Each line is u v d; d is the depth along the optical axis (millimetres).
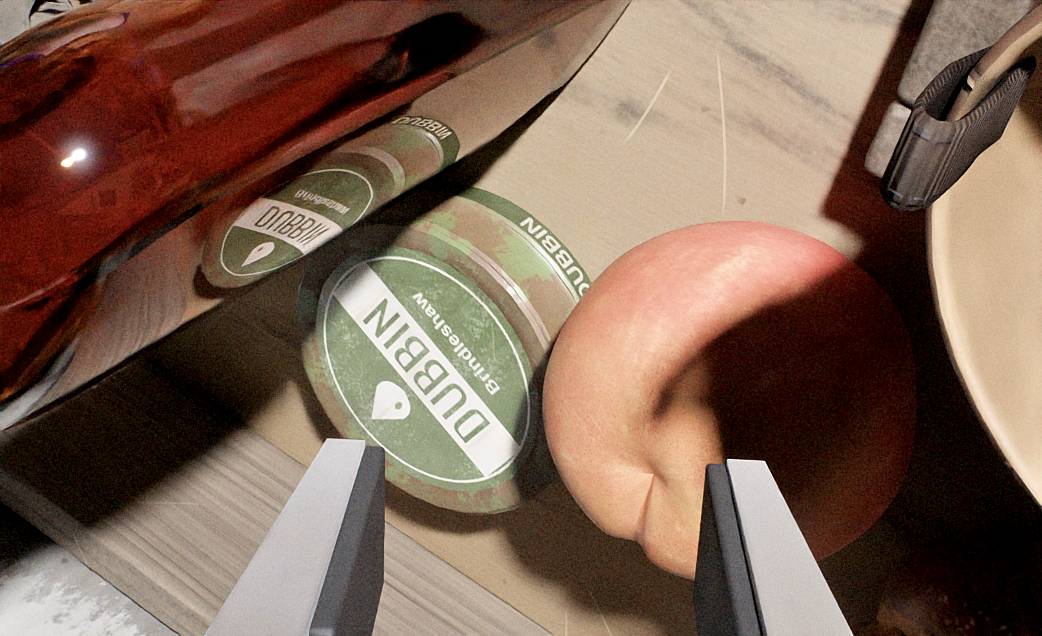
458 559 468
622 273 319
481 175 394
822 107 331
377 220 381
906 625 348
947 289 176
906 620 347
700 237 316
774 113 339
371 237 384
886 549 375
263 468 482
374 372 406
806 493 298
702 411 294
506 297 367
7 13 438
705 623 133
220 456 482
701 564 139
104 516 450
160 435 483
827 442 296
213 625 108
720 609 123
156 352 506
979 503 354
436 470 410
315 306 408
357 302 398
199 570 443
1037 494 177
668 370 297
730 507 132
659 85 352
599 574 436
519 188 389
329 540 121
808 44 327
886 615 358
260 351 476
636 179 367
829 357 298
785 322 297
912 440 321
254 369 482
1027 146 188
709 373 294
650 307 304
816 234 346
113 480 463
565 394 316
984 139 171
